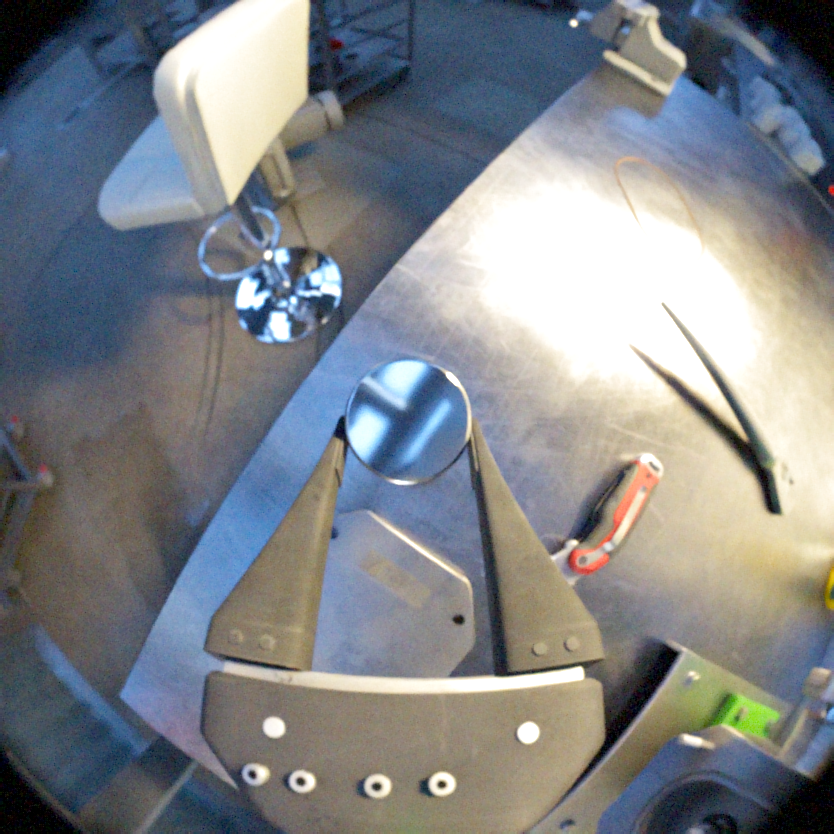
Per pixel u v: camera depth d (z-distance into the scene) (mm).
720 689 207
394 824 51
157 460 1120
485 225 300
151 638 228
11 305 1200
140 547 1063
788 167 388
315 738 68
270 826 859
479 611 246
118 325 1199
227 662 89
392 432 159
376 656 225
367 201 1320
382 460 160
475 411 271
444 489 261
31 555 1006
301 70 479
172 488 1107
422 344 278
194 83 272
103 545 1051
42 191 1348
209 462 1130
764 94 382
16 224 1302
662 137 349
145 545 1066
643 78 365
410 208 1321
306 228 1290
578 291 292
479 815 53
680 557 257
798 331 307
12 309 1197
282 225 1290
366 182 1339
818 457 280
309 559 116
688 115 372
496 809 54
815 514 268
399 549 239
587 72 1629
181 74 255
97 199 1319
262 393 1176
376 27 1640
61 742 814
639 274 300
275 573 111
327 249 1275
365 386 160
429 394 159
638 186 323
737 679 208
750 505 267
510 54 1611
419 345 278
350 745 67
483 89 1503
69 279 1231
